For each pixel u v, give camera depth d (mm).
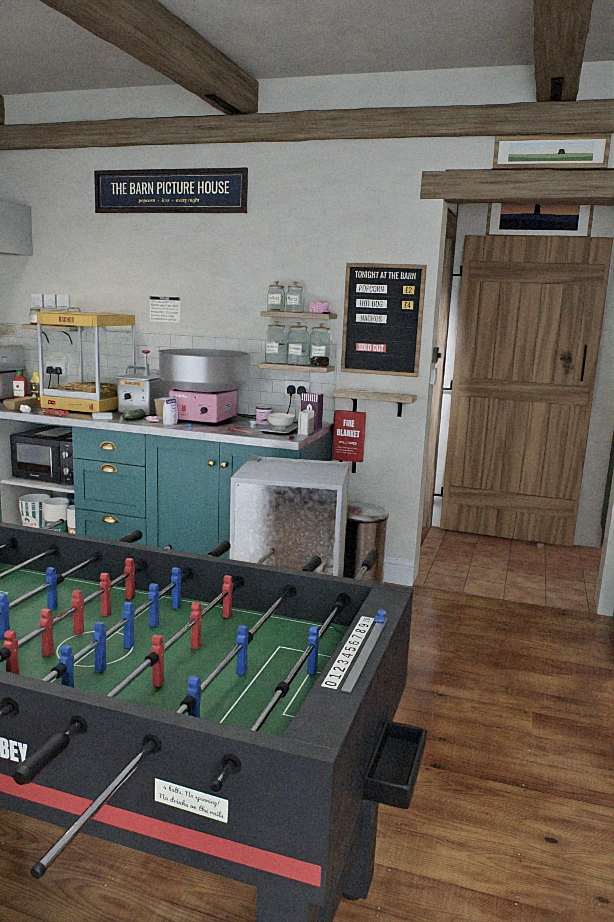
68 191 4356
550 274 4594
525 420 4851
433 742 2681
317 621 1897
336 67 3608
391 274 3838
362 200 3818
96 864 2040
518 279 4664
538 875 2064
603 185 3434
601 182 3434
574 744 2700
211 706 1488
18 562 2180
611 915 1933
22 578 2102
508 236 4651
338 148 3802
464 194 3645
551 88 3187
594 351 4620
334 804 1171
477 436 4981
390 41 3213
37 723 1308
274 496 3040
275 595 1921
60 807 1332
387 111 3623
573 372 4688
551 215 4617
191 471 3785
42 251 4500
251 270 4093
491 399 4898
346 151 3792
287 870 1195
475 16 2889
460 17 2906
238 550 3116
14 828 2162
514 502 4966
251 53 3450
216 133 3927
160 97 4052
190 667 1641
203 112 3991
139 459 3862
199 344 4281
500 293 4739
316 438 3819
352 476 4156
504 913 1929
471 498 5061
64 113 4259
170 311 4303
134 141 4086
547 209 4617
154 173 4146
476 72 3517
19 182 4451
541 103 3403
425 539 4993
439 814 2301
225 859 1234
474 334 4848
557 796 2406
